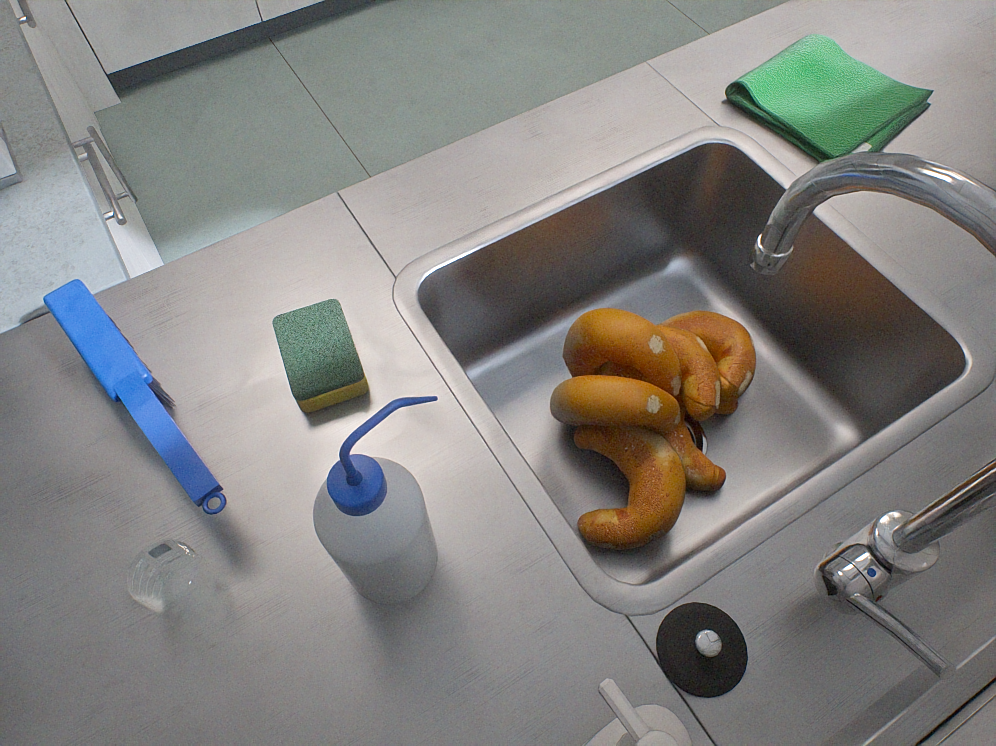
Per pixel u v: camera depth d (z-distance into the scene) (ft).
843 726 1.678
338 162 6.858
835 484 1.985
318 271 2.395
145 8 6.779
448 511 1.958
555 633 1.790
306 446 2.062
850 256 2.464
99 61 6.970
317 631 1.797
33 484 2.007
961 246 2.432
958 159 2.649
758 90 2.752
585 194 2.564
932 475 2.002
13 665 1.760
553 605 1.826
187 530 1.935
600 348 2.547
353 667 1.753
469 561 1.886
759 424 2.819
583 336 2.586
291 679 1.739
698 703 1.706
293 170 6.806
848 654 1.760
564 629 1.795
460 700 1.713
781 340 2.950
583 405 2.422
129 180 6.753
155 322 2.292
